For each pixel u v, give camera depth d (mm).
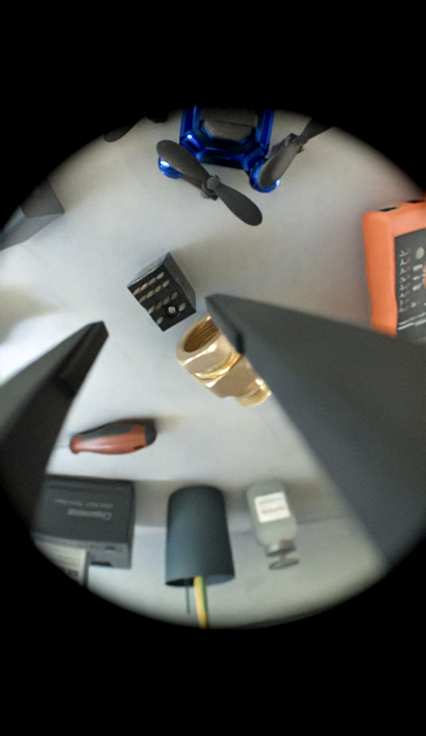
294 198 119
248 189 114
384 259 121
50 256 118
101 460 227
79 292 132
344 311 165
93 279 129
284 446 253
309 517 408
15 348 145
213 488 281
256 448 248
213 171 107
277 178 86
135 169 102
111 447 179
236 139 79
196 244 127
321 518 424
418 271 124
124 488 243
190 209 116
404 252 116
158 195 110
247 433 231
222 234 126
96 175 100
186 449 233
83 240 117
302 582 343
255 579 343
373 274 136
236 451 246
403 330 148
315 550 391
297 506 364
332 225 129
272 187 93
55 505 205
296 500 348
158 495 282
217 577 244
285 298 153
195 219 120
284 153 79
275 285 147
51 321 139
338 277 149
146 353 163
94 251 121
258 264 138
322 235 132
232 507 330
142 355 164
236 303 54
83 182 100
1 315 131
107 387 176
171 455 236
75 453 186
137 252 125
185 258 131
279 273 143
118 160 98
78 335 53
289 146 78
